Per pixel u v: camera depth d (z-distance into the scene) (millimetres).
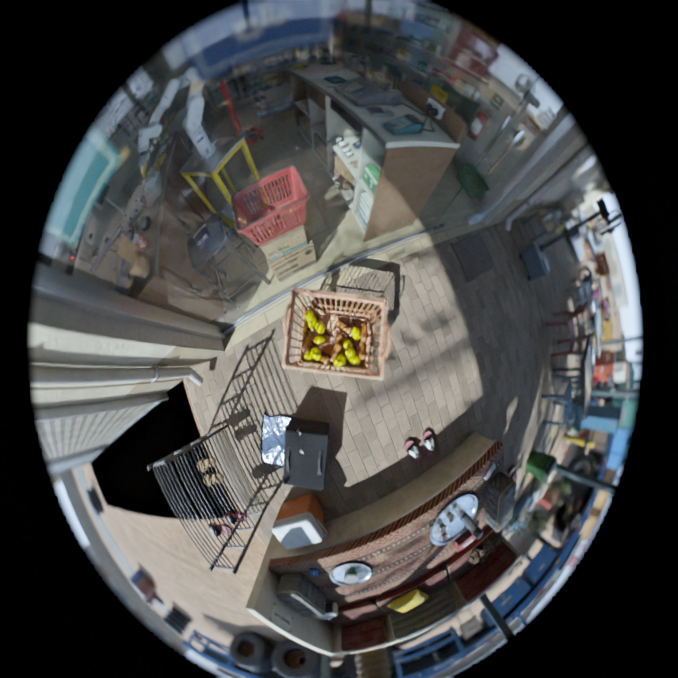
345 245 1516
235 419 1410
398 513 1103
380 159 941
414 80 989
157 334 707
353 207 1380
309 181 1571
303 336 1379
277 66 979
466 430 1409
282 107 1624
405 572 905
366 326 1412
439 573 817
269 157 1607
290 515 1132
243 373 1438
